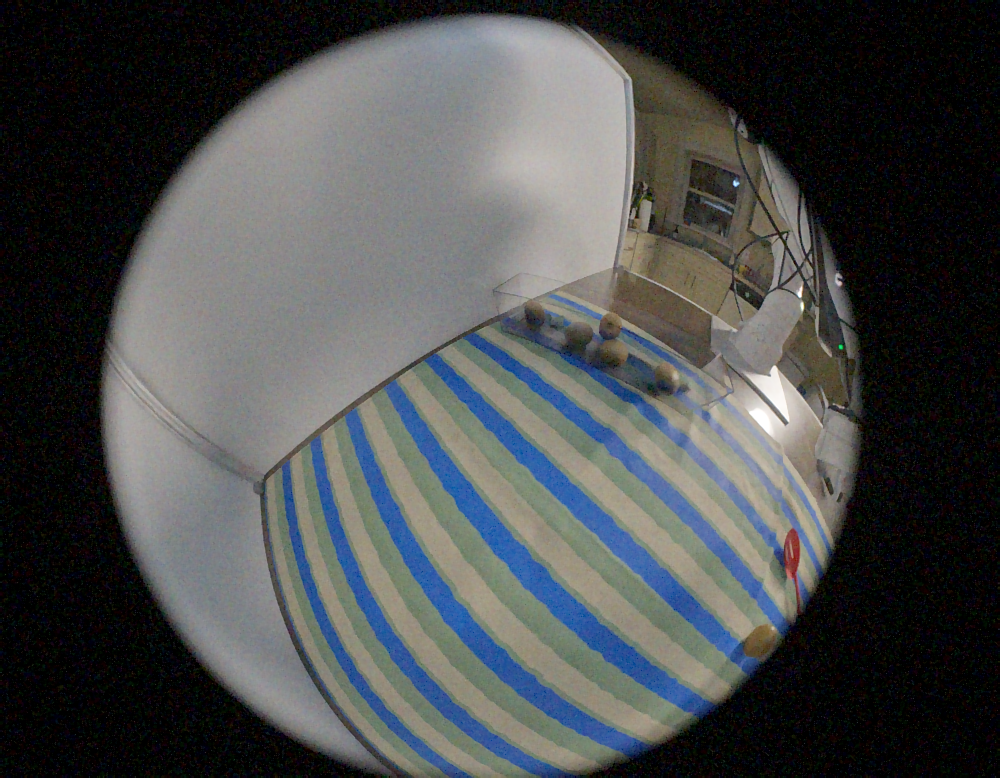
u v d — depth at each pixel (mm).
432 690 71
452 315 350
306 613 111
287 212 99
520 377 297
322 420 291
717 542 106
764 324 164
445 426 265
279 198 80
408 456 244
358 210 153
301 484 228
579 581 137
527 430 247
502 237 300
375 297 244
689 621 64
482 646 108
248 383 168
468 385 304
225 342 119
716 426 193
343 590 141
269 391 199
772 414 157
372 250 199
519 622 121
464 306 354
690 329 344
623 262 979
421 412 284
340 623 113
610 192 344
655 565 124
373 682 67
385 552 173
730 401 209
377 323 270
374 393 323
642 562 131
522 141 170
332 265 178
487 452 233
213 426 137
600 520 170
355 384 303
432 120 102
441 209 212
